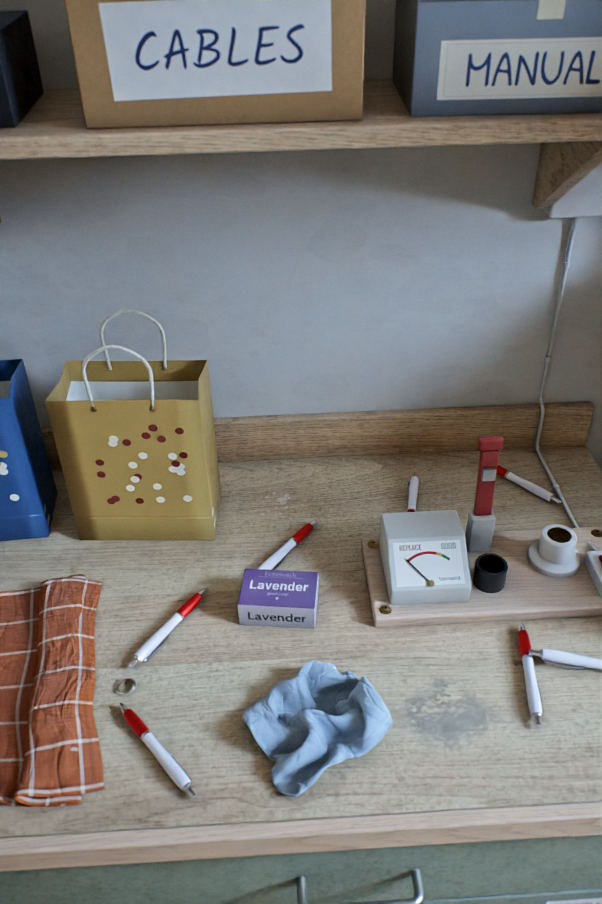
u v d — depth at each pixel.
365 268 1.030
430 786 0.756
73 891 0.805
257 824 0.729
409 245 1.015
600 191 0.956
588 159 0.810
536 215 1.000
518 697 0.836
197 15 0.681
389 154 0.945
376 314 1.071
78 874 0.785
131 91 0.714
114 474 0.979
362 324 1.079
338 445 1.175
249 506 1.097
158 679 0.863
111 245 0.993
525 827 0.734
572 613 0.918
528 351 1.119
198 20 0.683
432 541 0.927
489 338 1.103
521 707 0.826
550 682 0.851
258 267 1.022
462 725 0.809
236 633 0.913
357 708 0.792
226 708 0.831
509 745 0.791
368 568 0.973
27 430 1.010
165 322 1.061
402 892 0.846
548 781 0.759
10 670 0.875
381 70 0.889
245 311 1.058
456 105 0.744
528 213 0.998
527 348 1.116
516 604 0.921
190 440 0.946
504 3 0.694
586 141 0.813
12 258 0.996
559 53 0.719
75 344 1.073
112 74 0.705
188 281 1.028
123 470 0.974
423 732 0.804
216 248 1.003
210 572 0.994
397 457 1.184
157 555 1.021
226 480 1.145
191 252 1.005
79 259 1.002
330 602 0.950
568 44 0.714
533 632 0.907
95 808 0.744
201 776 0.769
